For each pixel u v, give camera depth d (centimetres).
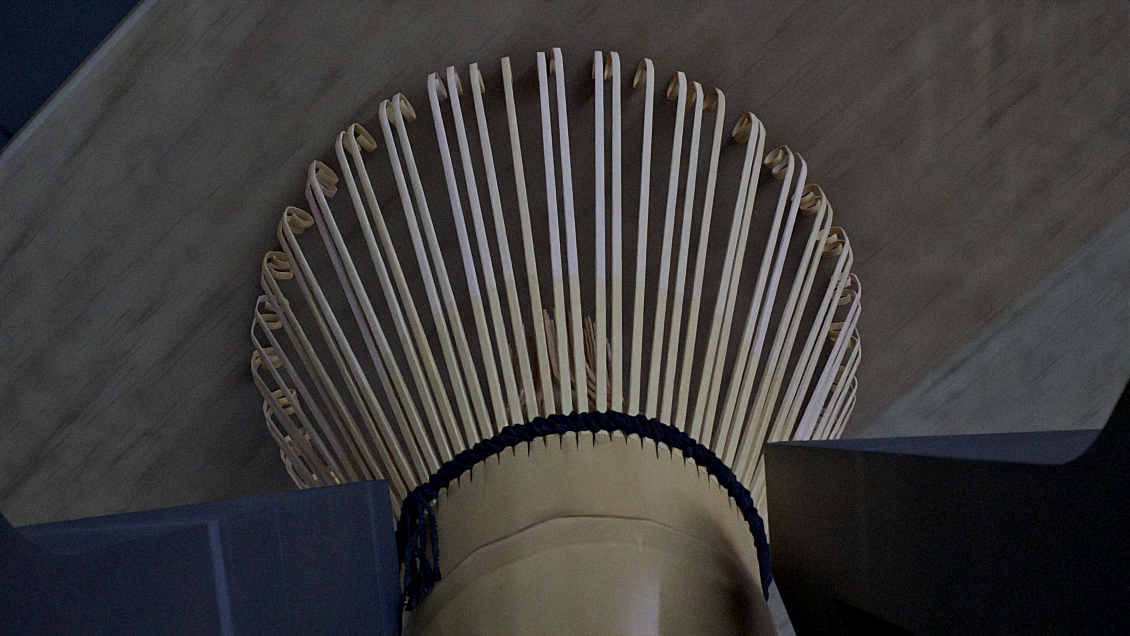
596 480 11.5
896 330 17.7
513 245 17.1
